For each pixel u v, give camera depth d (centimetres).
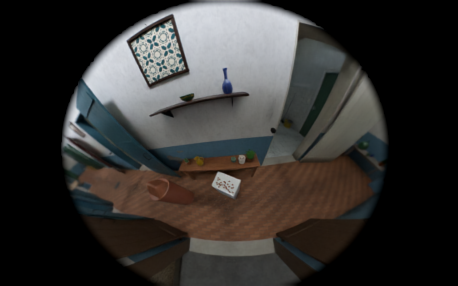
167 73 43.9
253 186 135.9
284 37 24.4
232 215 105.1
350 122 56.0
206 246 73.2
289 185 122.9
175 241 63.7
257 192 126.6
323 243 24.2
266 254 57.1
